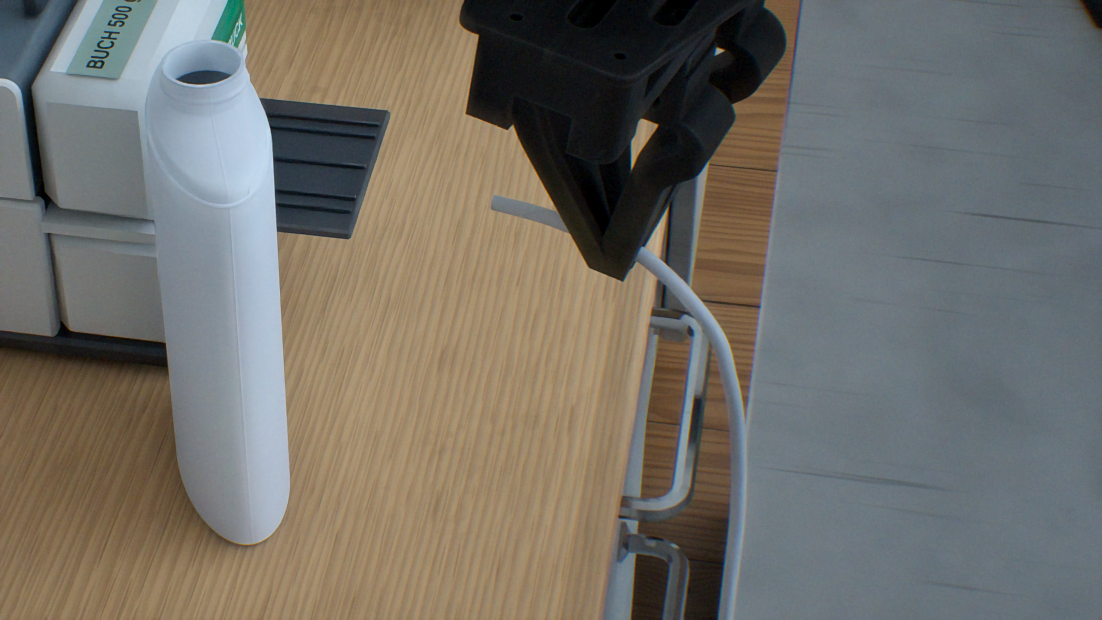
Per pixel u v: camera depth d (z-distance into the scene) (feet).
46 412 2.927
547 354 2.969
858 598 3.044
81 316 2.939
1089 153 3.772
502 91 1.692
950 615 3.013
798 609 3.034
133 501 2.796
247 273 2.477
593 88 1.650
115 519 2.773
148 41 2.781
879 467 3.232
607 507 2.753
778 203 3.707
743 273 7.133
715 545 6.247
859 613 3.024
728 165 7.564
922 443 3.265
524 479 2.795
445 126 3.367
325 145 3.000
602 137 1.671
